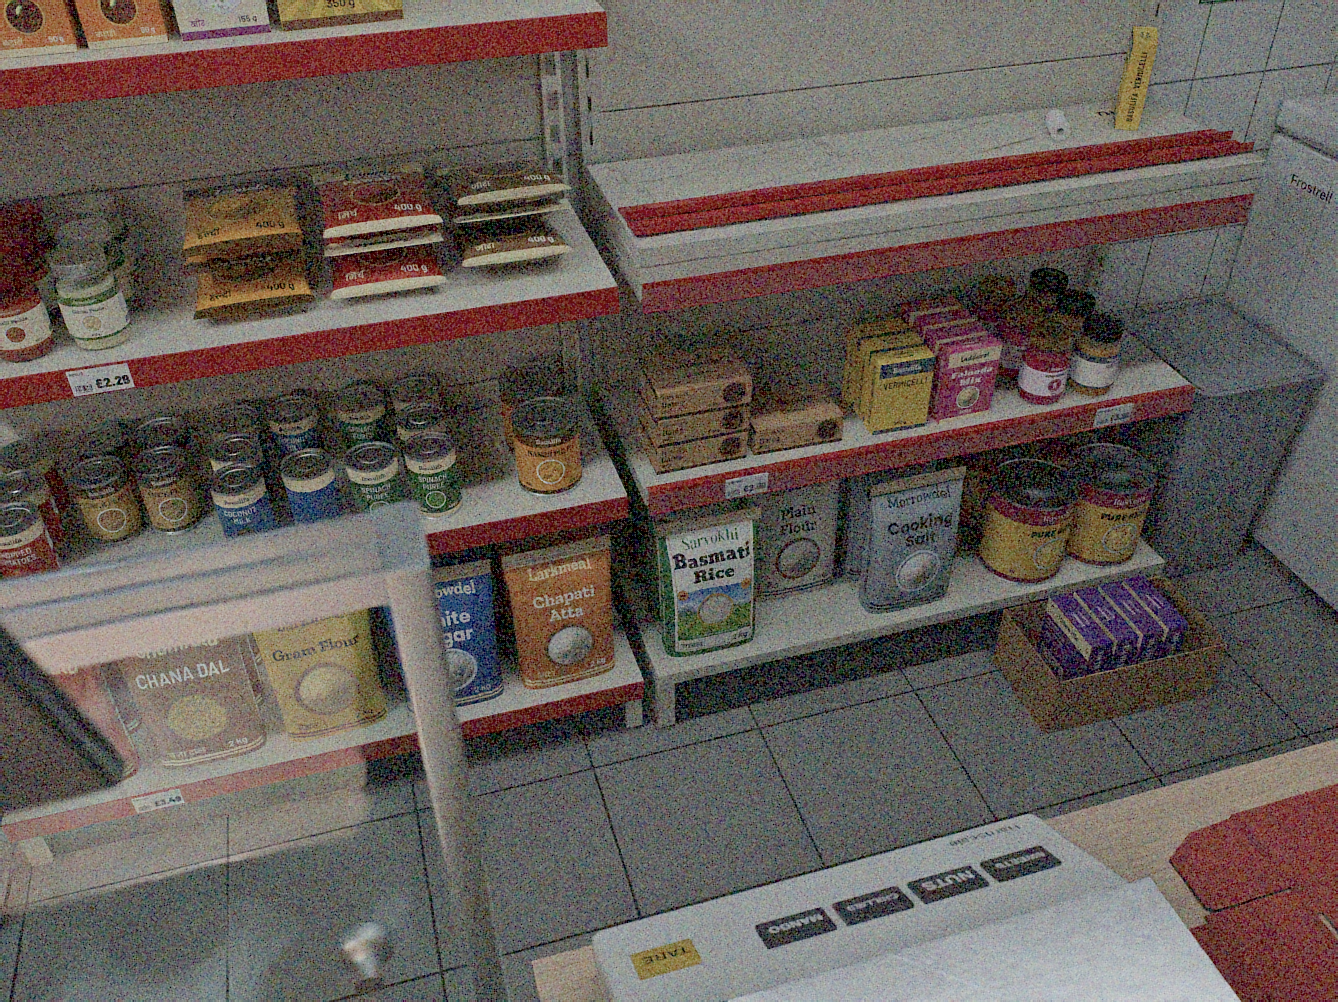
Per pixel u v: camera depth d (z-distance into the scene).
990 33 1.854
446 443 1.692
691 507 1.956
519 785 1.953
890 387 1.844
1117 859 0.769
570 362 1.981
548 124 1.716
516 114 1.713
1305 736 2.009
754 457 1.852
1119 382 2.014
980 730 2.033
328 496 1.662
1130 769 1.959
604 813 1.904
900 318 1.926
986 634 2.163
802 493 2.002
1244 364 2.119
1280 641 2.195
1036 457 2.230
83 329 1.409
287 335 1.458
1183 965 0.608
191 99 1.574
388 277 1.516
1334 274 2.071
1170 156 1.731
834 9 1.758
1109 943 0.619
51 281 1.470
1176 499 2.199
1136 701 2.037
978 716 2.059
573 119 1.768
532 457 1.721
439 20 1.321
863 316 2.105
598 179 1.724
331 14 1.299
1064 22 1.880
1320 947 0.712
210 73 1.252
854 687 2.119
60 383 1.403
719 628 1.962
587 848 1.850
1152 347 2.173
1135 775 1.948
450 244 1.664
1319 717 2.043
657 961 0.646
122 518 1.669
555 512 1.734
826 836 1.861
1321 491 2.195
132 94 1.242
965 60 1.869
